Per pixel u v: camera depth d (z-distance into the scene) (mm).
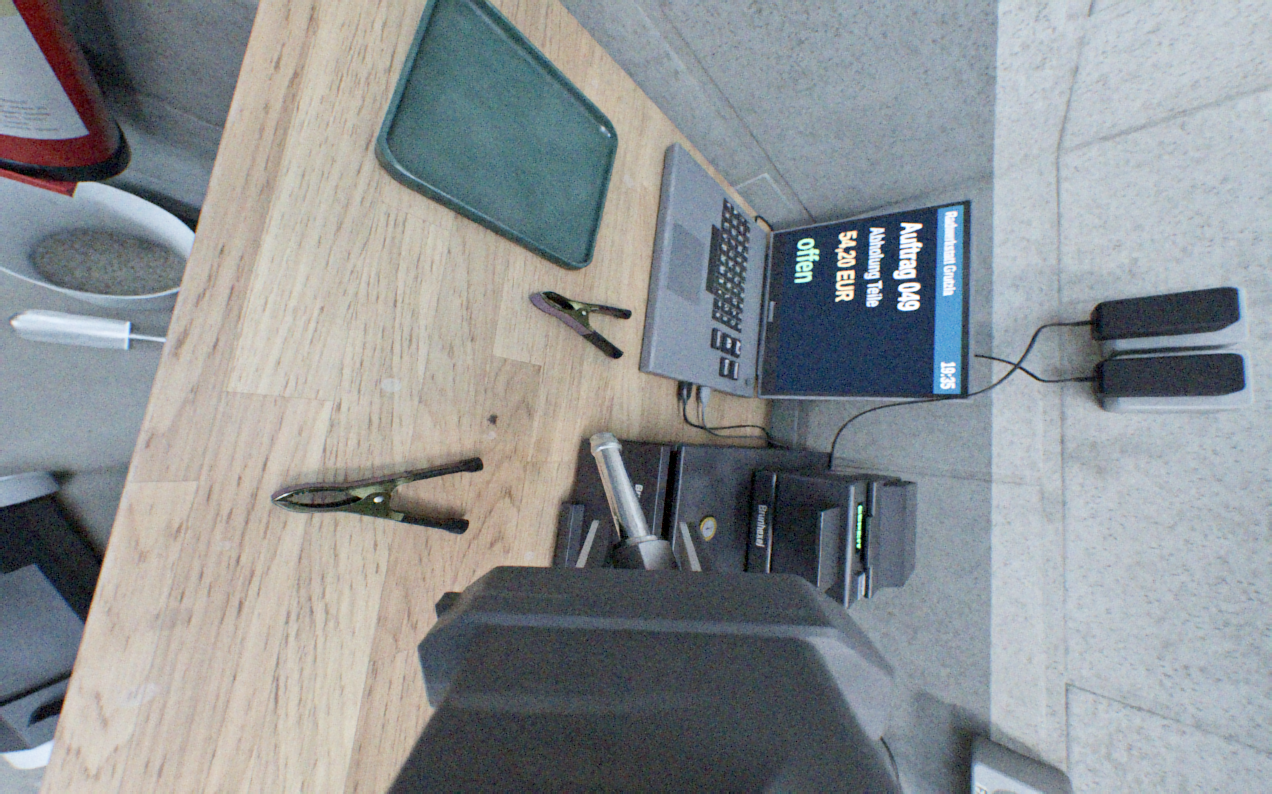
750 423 549
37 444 666
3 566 531
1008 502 407
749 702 70
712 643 85
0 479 616
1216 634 312
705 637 86
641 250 374
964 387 413
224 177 170
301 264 189
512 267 273
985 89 360
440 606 113
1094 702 347
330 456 198
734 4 305
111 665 148
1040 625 377
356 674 206
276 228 182
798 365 494
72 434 691
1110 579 353
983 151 433
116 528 149
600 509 280
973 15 301
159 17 349
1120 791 330
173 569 160
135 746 153
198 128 486
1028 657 379
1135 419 359
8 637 543
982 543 416
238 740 174
